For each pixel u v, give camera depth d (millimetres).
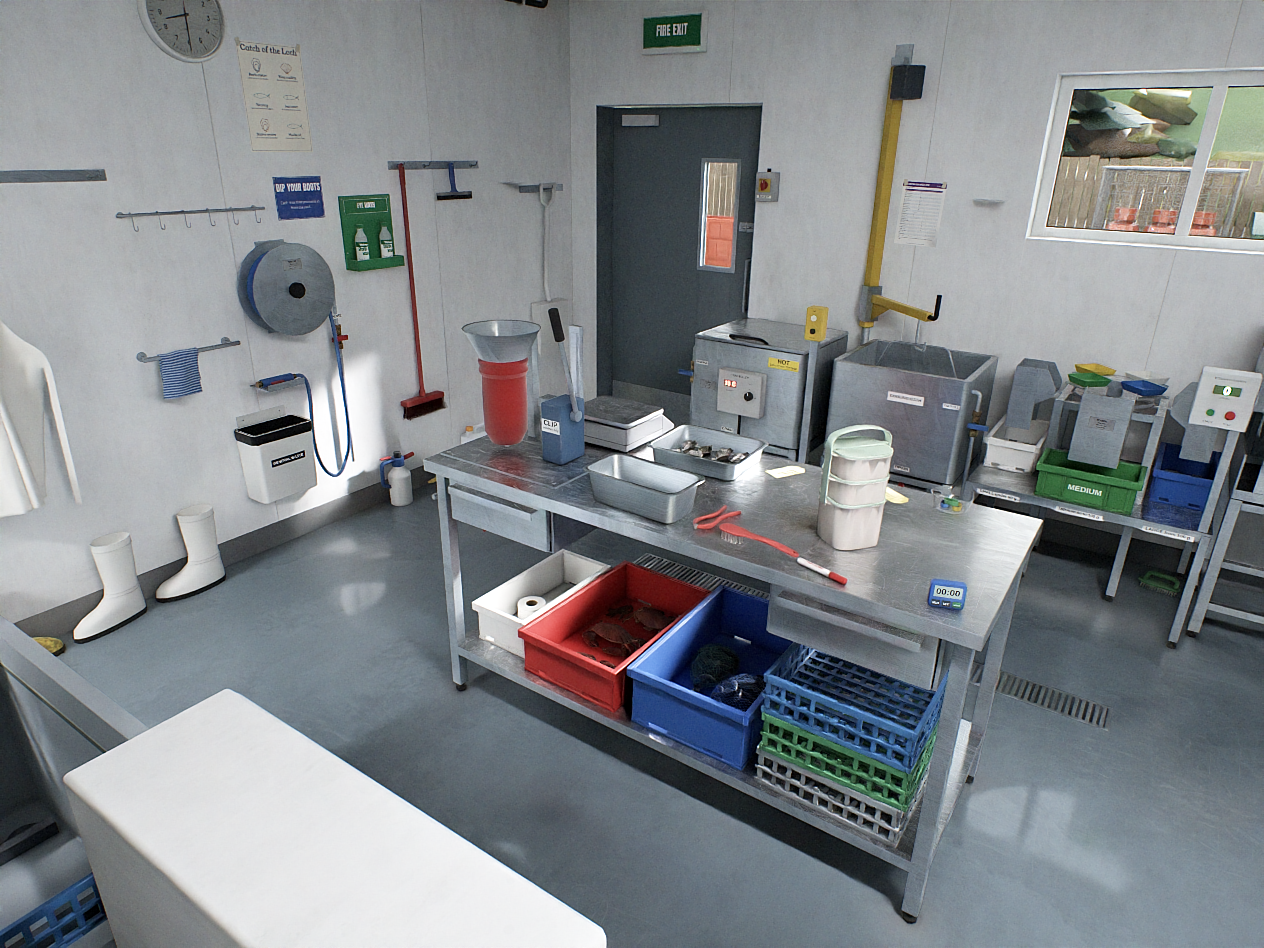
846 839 2088
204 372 3433
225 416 3555
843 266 4271
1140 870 2224
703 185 4756
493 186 4556
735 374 3996
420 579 3637
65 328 2967
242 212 3410
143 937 911
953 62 3694
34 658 1650
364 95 3757
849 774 2256
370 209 3913
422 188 4153
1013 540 2087
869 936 2025
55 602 3153
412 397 4418
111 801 868
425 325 4378
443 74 4098
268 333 3633
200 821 844
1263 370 2991
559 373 5438
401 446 4433
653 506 2137
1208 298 3425
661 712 2380
